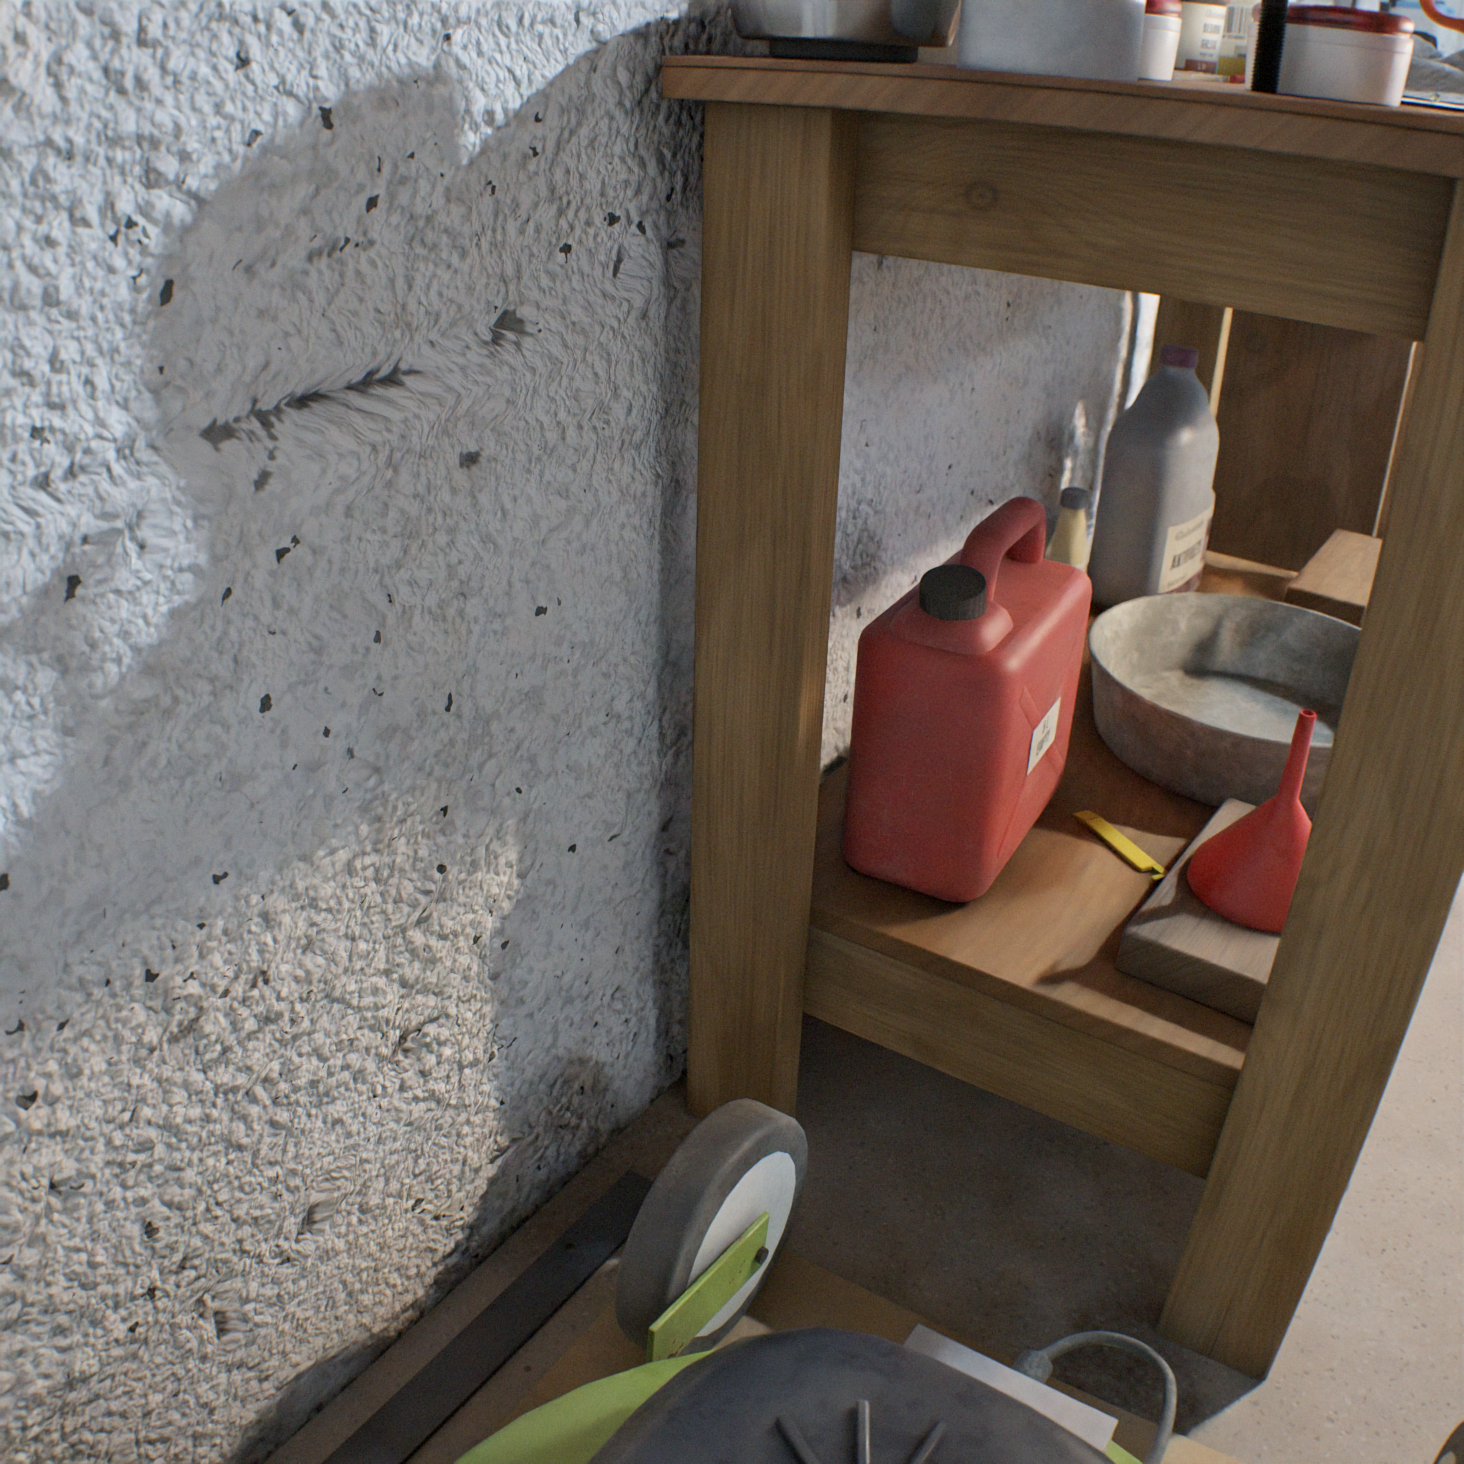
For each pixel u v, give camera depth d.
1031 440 1.514
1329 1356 0.935
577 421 0.831
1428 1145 1.128
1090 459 1.728
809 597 0.896
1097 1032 0.934
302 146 0.601
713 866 1.033
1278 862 0.956
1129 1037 0.920
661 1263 0.839
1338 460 1.782
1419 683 0.682
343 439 0.676
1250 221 0.679
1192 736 1.155
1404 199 0.630
